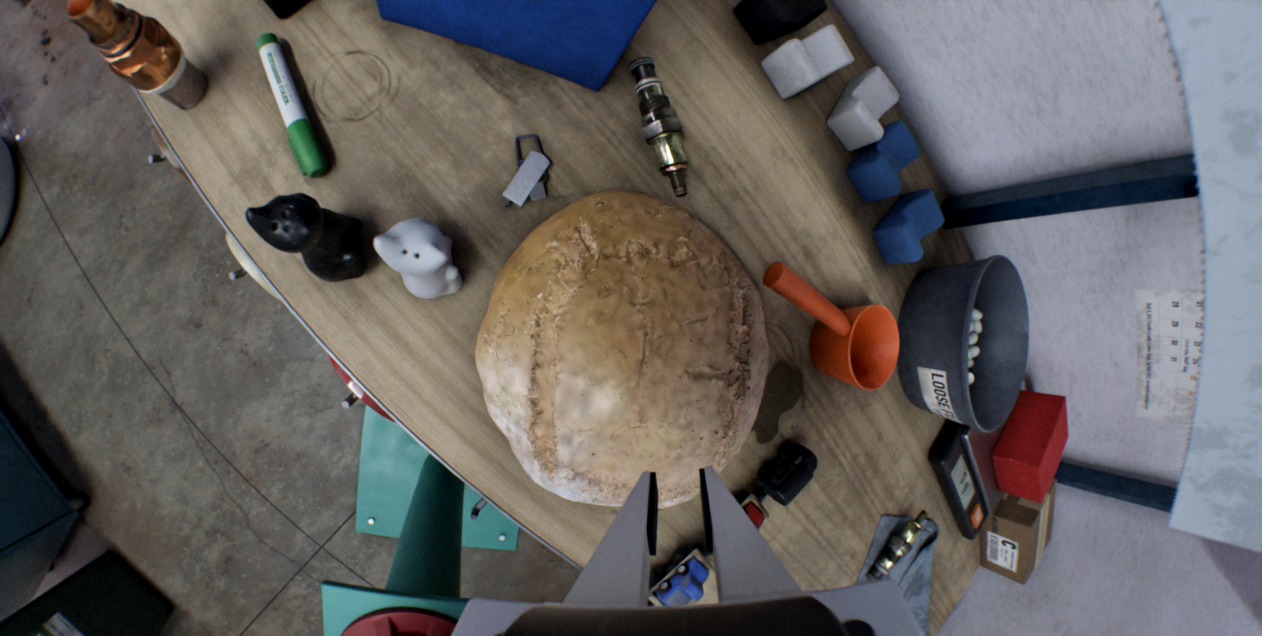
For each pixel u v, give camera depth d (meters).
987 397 0.452
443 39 0.283
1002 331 0.462
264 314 0.924
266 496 0.915
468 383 0.299
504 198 0.305
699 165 0.360
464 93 0.292
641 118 0.341
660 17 0.346
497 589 1.147
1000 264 0.411
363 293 0.272
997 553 0.567
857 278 0.432
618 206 0.265
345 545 0.993
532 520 0.315
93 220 0.698
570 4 0.225
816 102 0.412
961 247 0.522
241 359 0.900
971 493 0.505
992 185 0.439
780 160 0.392
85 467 0.678
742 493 0.383
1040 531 0.511
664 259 0.255
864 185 0.417
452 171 0.291
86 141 0.665
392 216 0.278
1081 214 0.349
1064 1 0.224
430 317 0.289
